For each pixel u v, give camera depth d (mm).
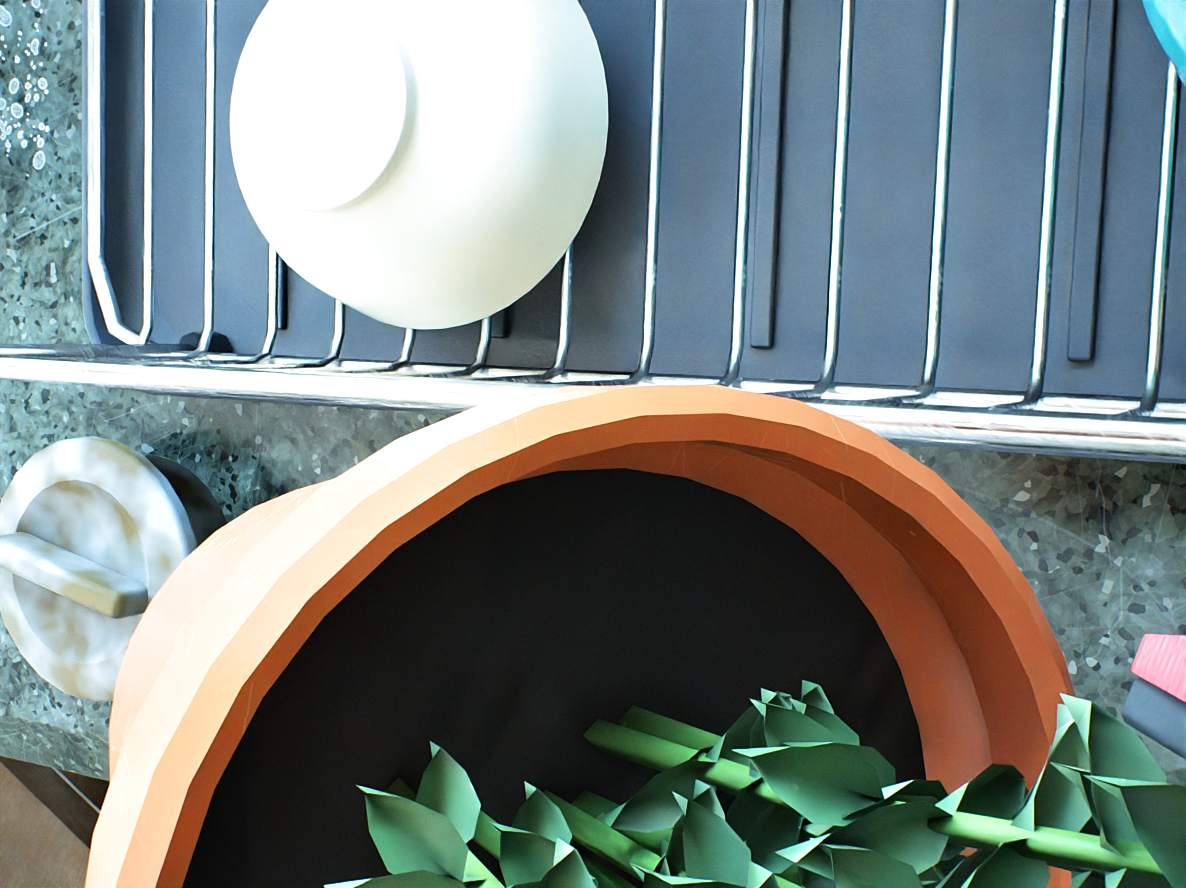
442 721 110
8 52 511
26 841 1205
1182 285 338
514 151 356
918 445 352
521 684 112
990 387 360
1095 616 356
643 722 113
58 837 1187
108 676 466
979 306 360
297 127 358
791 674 123
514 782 112
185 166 473
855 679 127
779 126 378
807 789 80
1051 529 360
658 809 97
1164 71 337
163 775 90
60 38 499
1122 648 354
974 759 130
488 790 111
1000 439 244
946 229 362
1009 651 120
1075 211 348
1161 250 318
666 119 395
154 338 481
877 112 368
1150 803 59
